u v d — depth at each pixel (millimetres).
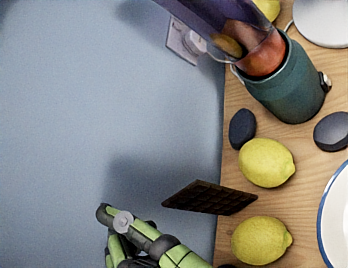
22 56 280
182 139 465
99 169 340
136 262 144
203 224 465
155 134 423
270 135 435
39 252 255
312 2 396
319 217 307
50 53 311
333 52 375
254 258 318
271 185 358
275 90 325
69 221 294
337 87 357
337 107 350
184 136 470
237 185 454
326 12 367
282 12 488
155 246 151
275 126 432
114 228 168
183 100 486
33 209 264
